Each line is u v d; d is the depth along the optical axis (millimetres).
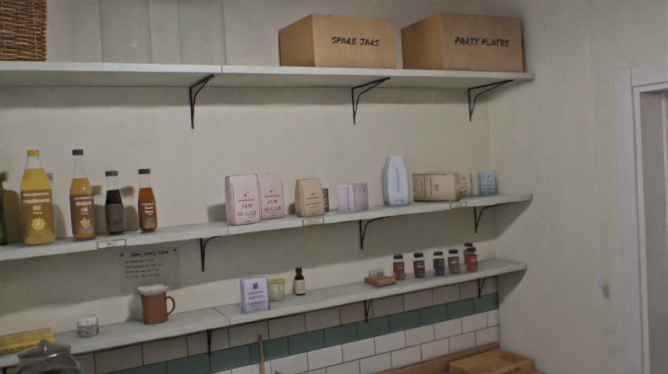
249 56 2172
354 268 2388
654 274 2105
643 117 2068
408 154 2507
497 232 2727
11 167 1812
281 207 2099
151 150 2010
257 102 2188
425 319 2549
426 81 2321
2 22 1551
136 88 1985
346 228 2369
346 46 2039
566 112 2338
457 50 2263
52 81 1765
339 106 2350
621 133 2112
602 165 2212
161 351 2025
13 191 1815
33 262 1843
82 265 1910
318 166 2308
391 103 2465
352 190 2116
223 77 1906
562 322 2432
